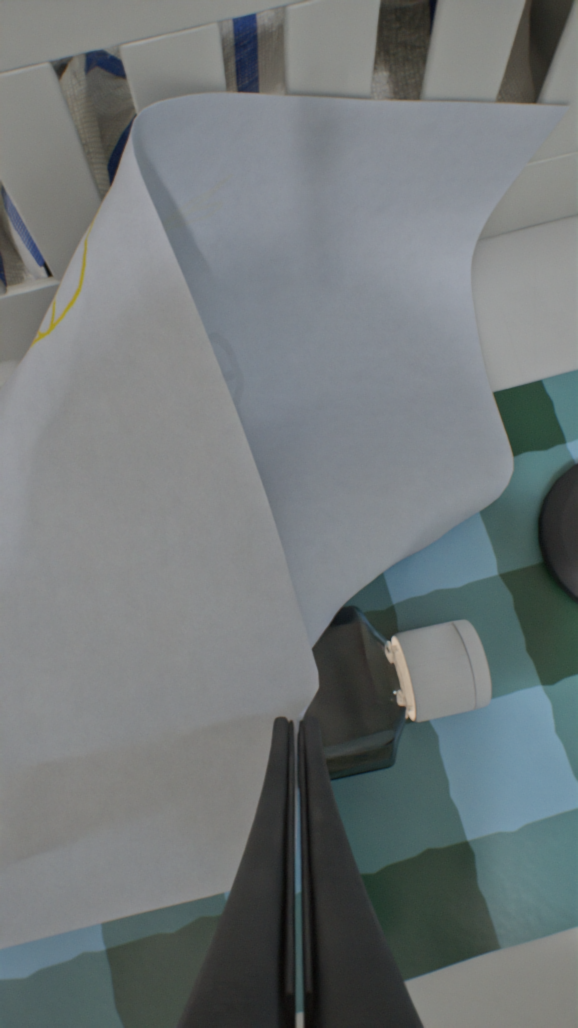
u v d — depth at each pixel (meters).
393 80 0.269
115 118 0.249
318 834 0.125
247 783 0.181
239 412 0.245
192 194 0.198
